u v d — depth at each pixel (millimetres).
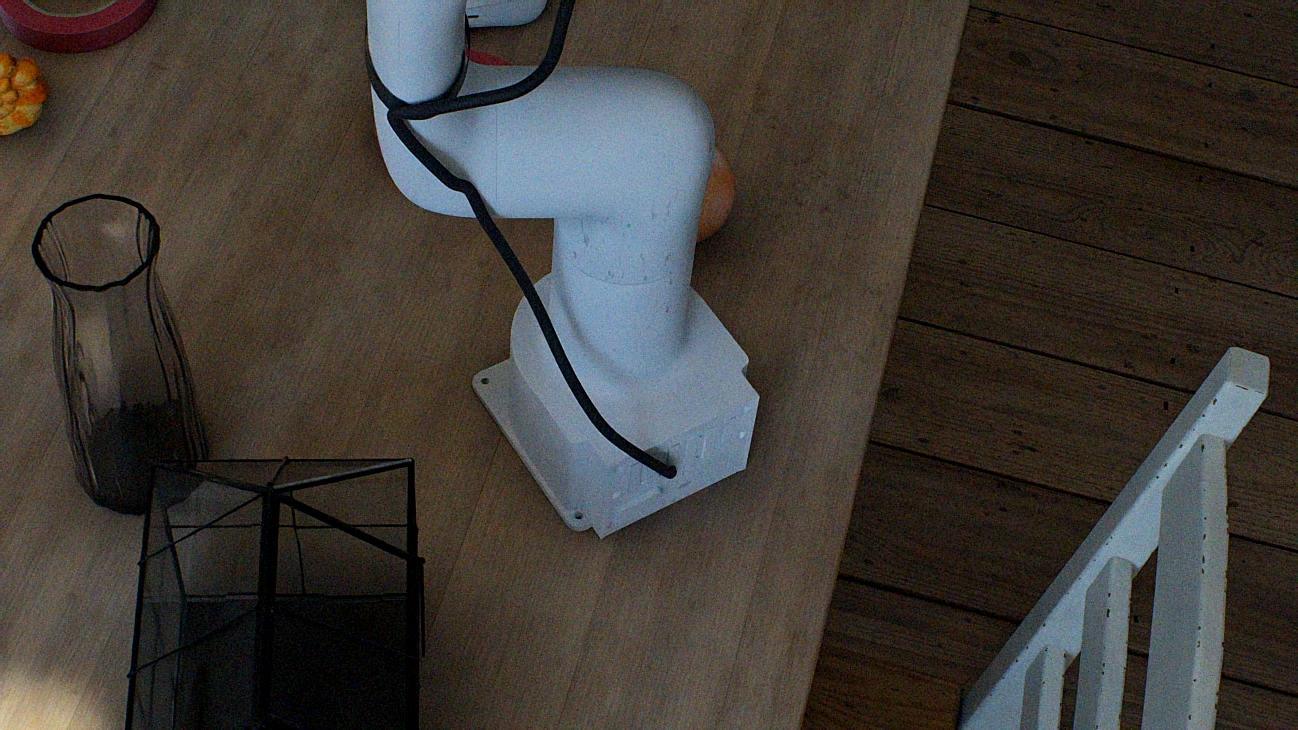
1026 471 2233
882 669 1555
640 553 1252
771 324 1362
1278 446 2277
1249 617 2143
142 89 1446
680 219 1116
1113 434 2270
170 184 1396
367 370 1317
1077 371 2319
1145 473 1272
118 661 1183
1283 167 2529
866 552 2157
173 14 1491
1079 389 2304
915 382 2292
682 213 1113
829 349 1354
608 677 1201
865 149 1461
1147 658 2115
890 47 1523
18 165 1397
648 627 1222
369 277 1361
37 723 1156
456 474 1276
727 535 1264
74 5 1490
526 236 1391
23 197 1381
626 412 1219
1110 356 2334
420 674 1193
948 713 1537
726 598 1237
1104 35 2645
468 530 1252
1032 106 2558
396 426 1293
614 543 1255
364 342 1330
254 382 1305
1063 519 2198
